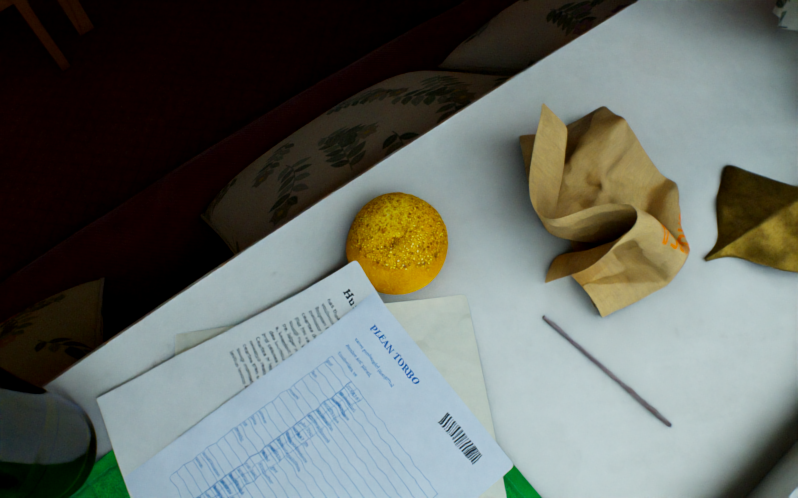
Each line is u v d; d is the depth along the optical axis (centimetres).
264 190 69.4
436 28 104.4
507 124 47.3
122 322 82.4
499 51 85.2
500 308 41.0
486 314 40.9
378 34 162.2
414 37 103.5
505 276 42.0
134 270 86.0
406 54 101.6
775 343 39.4
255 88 155.3
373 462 36.4
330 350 39.5
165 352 40.1
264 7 167.7
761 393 38.0
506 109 47.9
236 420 37.6
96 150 148.6
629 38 51.0
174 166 145.9
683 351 39.4
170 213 89.8
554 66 49.7
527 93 48.6
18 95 157.5
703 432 37.1
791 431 36.9
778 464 35.5
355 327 39.9
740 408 37.7
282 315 40.5
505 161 45.9
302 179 65.0
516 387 38.8
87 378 39.4
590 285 40.4
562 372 39.1
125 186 143.9
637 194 43.3
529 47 79.3
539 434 37.5
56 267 86.7
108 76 158.9
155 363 39.8
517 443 37.3
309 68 157.6
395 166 45.9
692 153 46.0
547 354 39.6
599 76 49.3
